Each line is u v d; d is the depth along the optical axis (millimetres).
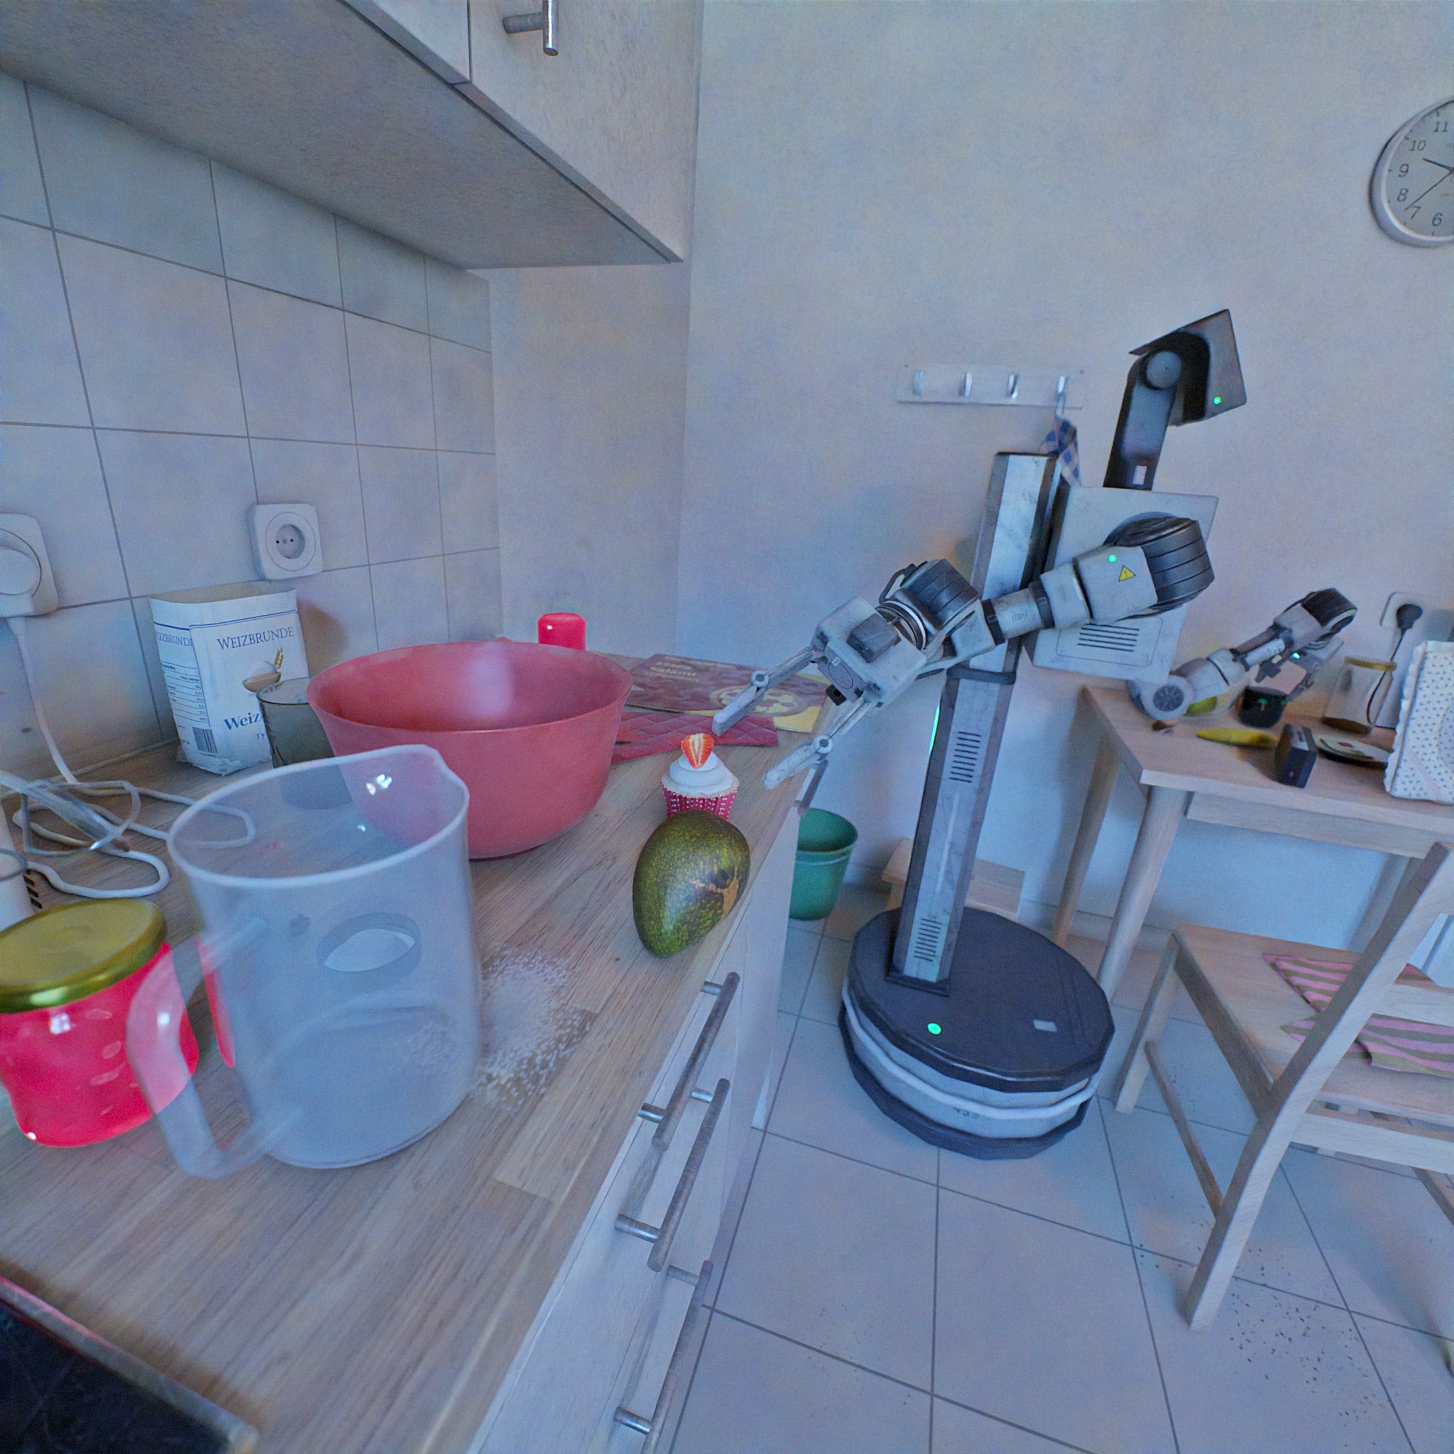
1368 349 1412
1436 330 1369
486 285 1030
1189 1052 1591
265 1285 249
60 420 561
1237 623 1644
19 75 491
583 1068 353
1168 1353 1010
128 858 499
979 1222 1188
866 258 1640
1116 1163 1310
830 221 1638
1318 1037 872
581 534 1449
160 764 646
